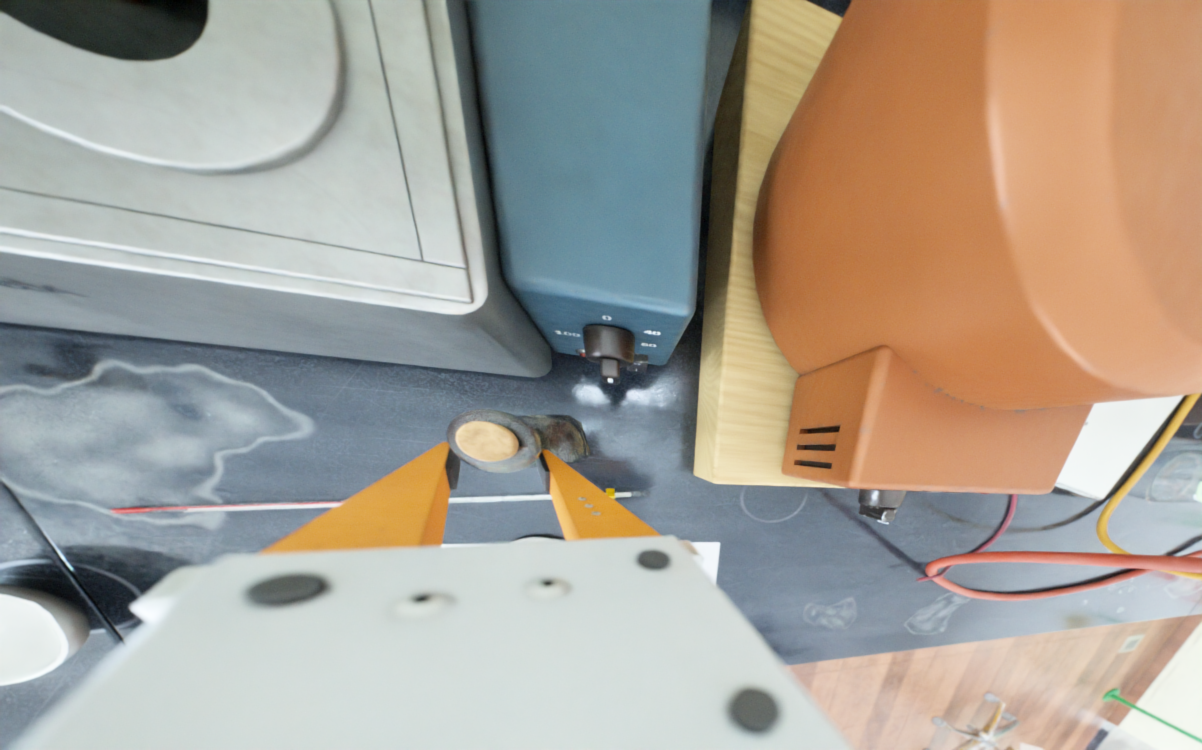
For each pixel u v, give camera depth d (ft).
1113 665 8.661
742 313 0.626
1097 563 0.705
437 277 0.342
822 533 1.133
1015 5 0.204
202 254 0.299
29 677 0.648
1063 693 8.581
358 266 0.326
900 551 1.256
